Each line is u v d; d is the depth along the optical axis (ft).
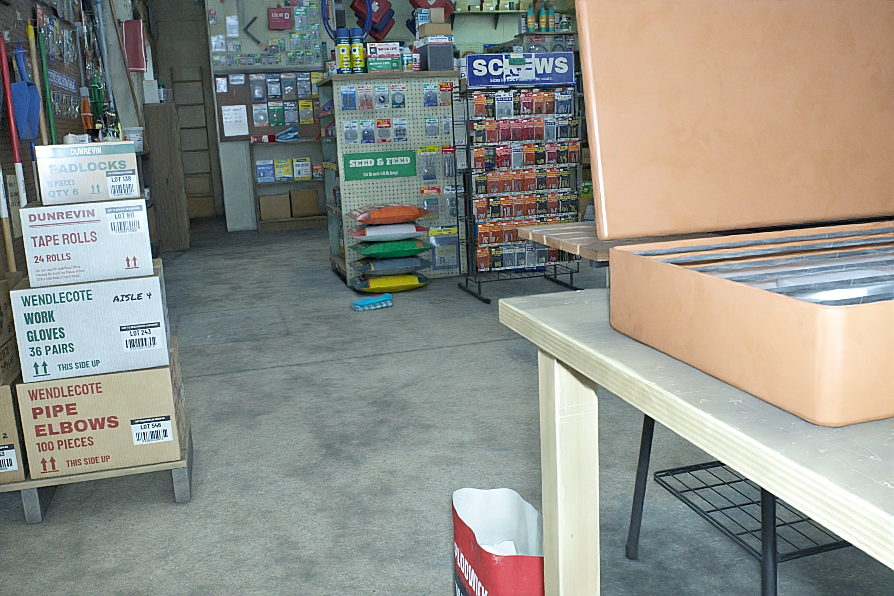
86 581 6.076
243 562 6.267
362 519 6.885
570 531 2.752
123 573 6.173
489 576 3.946
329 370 11.283
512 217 15.015
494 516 4.677
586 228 4.915
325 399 10.059
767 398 1.639
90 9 19.048
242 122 28.153
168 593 5.871
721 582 5.658
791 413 1.577
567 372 2.646
